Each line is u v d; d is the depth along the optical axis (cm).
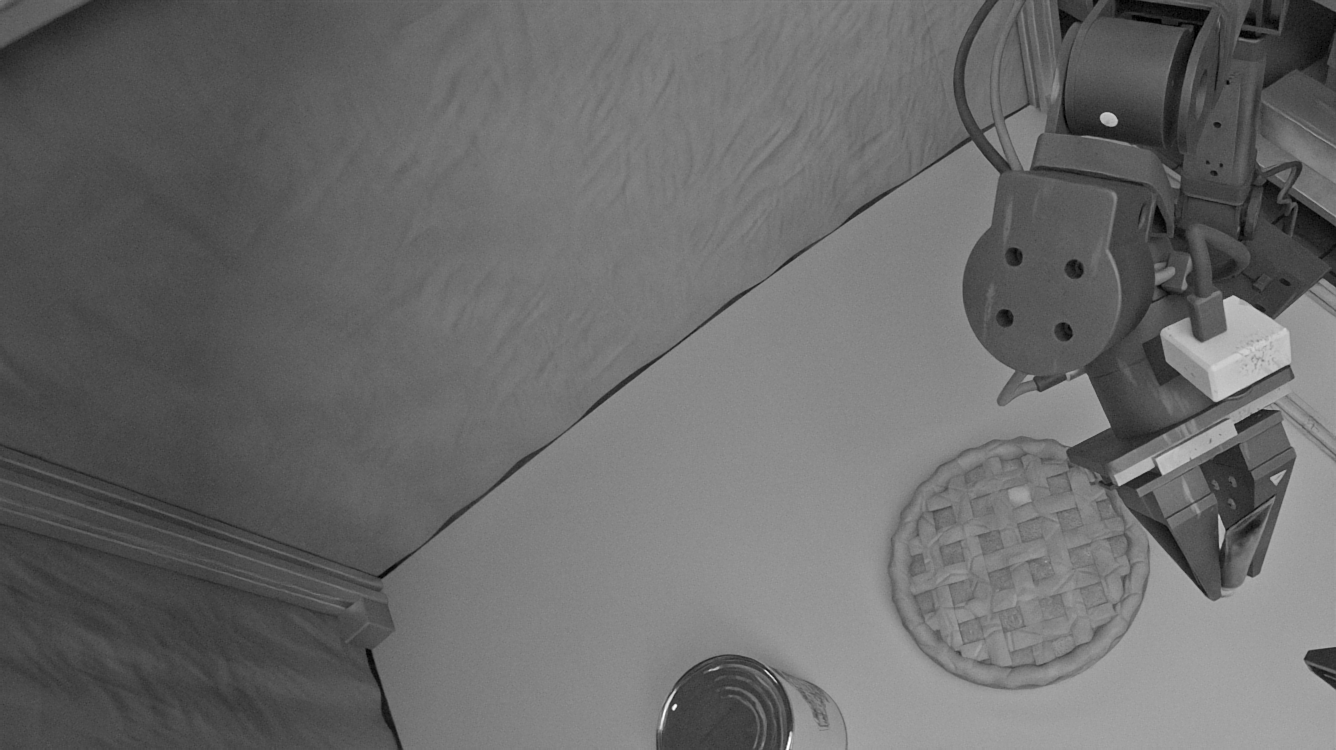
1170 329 29.0
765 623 70.0
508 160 58.7
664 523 75.3
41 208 36.7
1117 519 70.1
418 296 59.5
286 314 52.1
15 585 40.1
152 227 42.0
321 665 61.8
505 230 62.6
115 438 46.6
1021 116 102.3
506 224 62.3
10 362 39.3
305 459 59.7
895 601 66.6
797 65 74.8
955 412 80.3
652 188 71.8
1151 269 30.6
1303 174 177.1
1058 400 80.5
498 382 70.9
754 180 80.5
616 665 68.0
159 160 40.1
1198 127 34.2
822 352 84.7
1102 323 26.6
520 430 76.7
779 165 81.4
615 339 79.8
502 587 72.1
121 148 38.3
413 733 64.5
